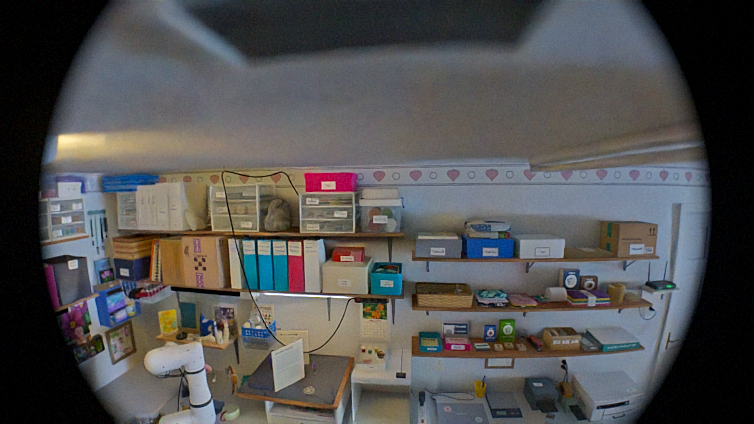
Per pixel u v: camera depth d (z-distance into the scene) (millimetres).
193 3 192
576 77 353
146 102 425
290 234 1794
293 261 1810
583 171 1826
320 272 1832
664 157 597
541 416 1704
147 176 2036
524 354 1743
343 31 254
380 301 1804
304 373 1893
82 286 1571
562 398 1757
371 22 240
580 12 208
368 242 2036
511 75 361
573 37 251
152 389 1923
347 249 1930
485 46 282
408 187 1974
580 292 1764
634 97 411
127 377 2009
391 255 2019
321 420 1674
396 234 1715
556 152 1155
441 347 1828
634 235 1610
